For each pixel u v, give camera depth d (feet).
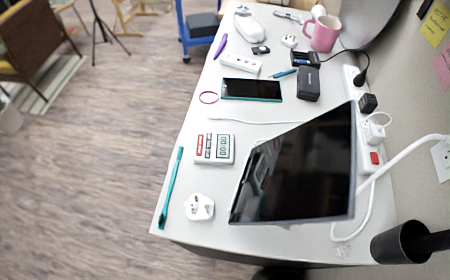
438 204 0.936
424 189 1.068
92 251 3.634
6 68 4.768
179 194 1.362
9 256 3.369
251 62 1.970
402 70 1.421
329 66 2.072
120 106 5.584
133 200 4.241
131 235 3.857
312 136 1.016
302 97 1.778
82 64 6.616
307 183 0.879
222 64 2.037
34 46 4.898
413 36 1.285
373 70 1.868
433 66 1.087
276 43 2.252
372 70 1.887
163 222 1.247
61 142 4.948
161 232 1.229
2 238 3.549
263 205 1.050
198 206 1.270
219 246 1.194
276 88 1.832
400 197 1.276
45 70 6.514
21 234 3.655
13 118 4.840
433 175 1.017
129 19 7.303
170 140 5.031
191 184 1.401
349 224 1.249
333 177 0.776
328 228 1.241
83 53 6.964
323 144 0.920
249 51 2.157
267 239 1.216
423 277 0.889
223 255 2.002
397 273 1.100
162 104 5.618
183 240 1.209
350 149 0.772
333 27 2.106
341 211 0.665
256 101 1.788
